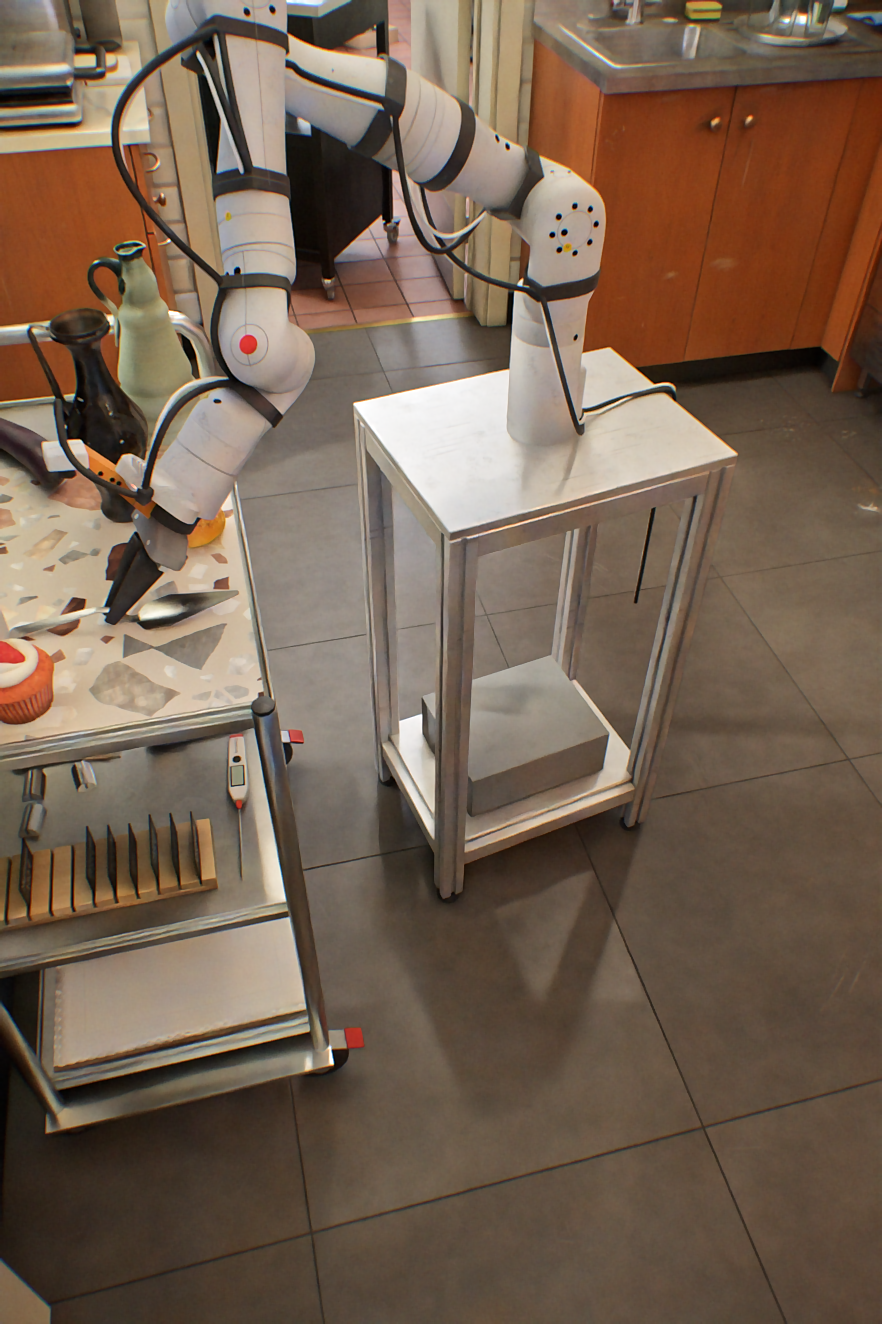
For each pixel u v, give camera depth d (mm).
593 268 1179
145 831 1253
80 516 1182
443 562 1255
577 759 1752
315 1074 1541
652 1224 1409
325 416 2969
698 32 2747
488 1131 1498
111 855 1199
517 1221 1411
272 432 2903
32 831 1268
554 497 1245
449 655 1339
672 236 2723
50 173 2093
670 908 1776
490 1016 1629
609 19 2796
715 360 3116
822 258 2887
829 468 2791
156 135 2759
